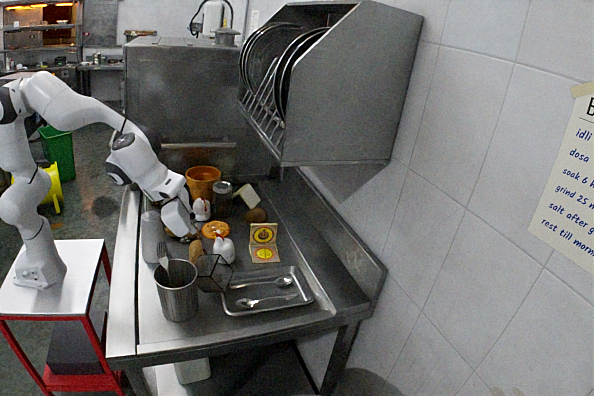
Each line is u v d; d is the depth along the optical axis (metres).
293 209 1.318
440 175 0.696
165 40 1.302
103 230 2.213
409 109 0.771
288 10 1.023
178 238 1.059
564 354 0.433
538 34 0.457
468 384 0.621
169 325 0.741
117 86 4.566
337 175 1.112
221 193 1.156
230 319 0.807
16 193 0.726
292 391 1.333
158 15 4.366
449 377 0.673
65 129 0.700
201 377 1.267
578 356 0.409
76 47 3.739
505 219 0.552
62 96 0.664
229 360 1.416
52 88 0.648
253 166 1.480
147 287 0.834
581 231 0.421
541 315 0.480
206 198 1.249
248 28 2.148
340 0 0.703
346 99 0.708
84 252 1.089
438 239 0.709
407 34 0.694
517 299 0.526
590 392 0.379
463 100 0.622
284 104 0.701
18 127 0.702
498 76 0.542
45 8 4.291
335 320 0.882
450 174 0.670
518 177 0.524
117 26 4.147
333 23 1.073
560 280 0.452
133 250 0.934
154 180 0.747
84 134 3.759
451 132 0.659
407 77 0.750
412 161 0.775
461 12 0.597
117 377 1.106
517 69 0.504
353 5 0.682
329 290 0.937
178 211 0.772
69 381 0.990
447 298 0.686
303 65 0.628
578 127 0.417
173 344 0.682
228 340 0.734
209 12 3.010
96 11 3.860
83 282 0.961
